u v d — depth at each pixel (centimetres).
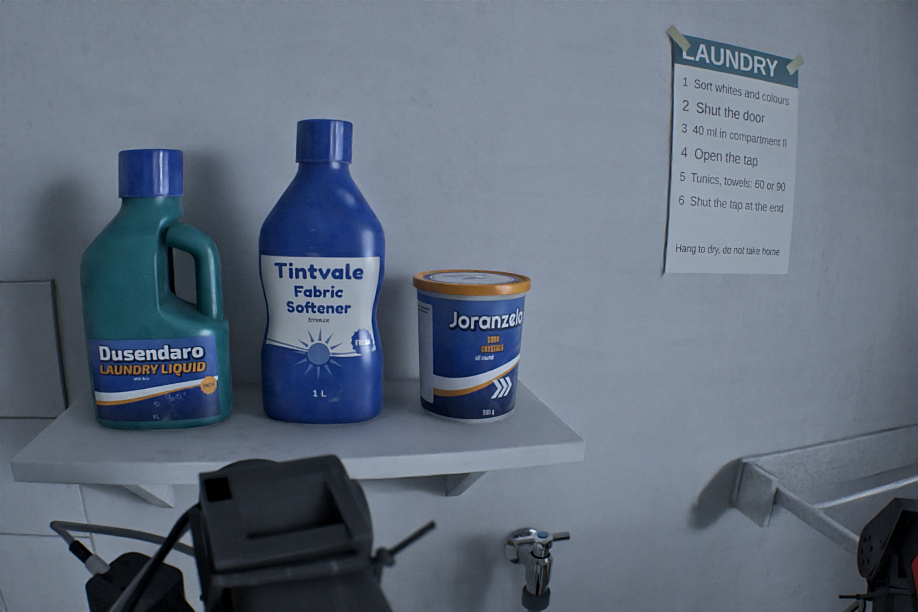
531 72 61.5
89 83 52.2
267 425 50.0
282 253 47.4
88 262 43.6
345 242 47.7
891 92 72.7
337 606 17.7
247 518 20.6
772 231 71.5
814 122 70.4
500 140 62.3
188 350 46.6
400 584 70.3
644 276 69.0
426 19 58.1
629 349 70.4
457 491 65.3
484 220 63.6
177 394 46.8
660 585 79.7
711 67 65.4
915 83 73.5
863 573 47.4
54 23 50.0
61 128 52.4
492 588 73.3
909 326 81.9
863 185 74.3
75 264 55.4
